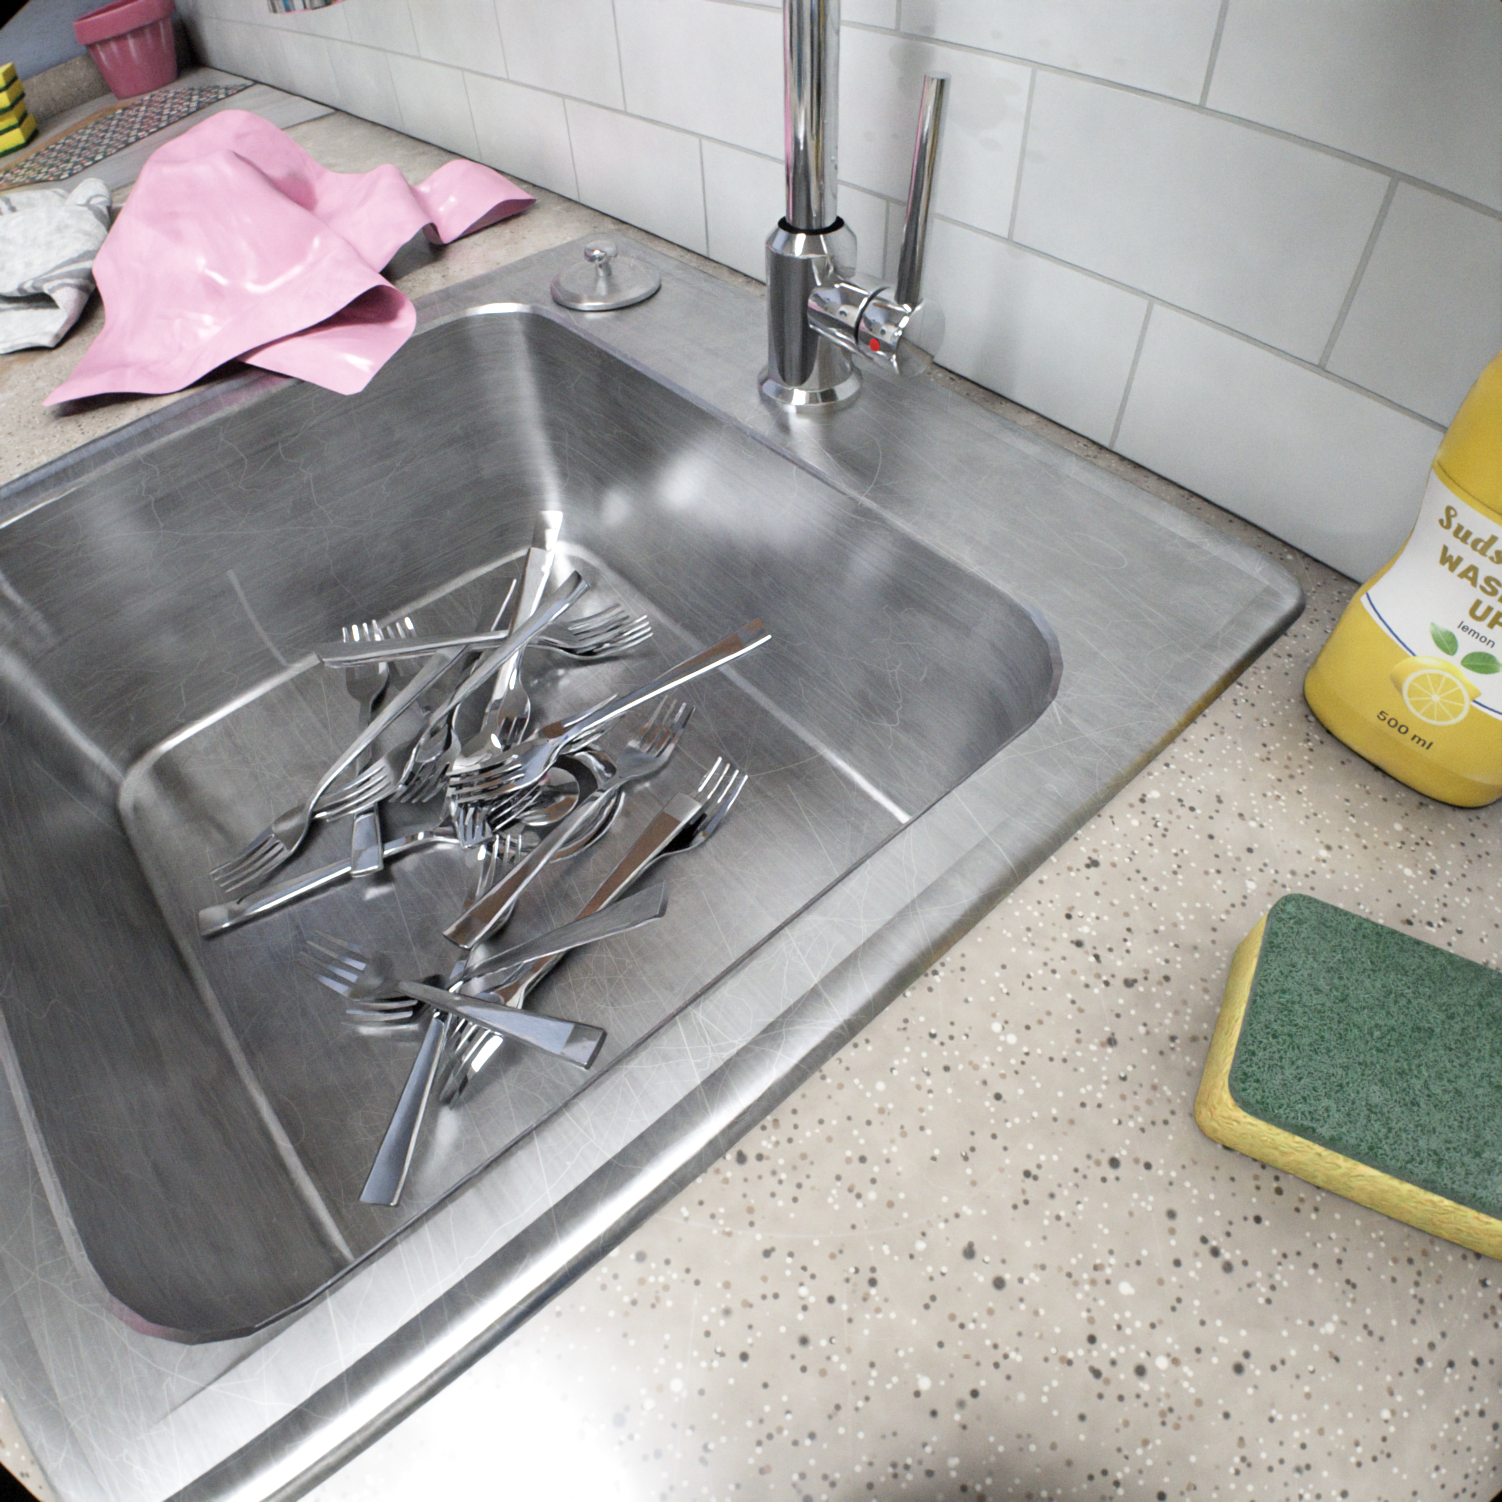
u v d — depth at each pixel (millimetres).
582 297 513
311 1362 196
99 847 441
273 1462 180
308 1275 325
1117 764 297
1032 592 352
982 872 273
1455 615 248
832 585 440
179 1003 403
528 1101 403
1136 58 301
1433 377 288
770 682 537
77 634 472
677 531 531
